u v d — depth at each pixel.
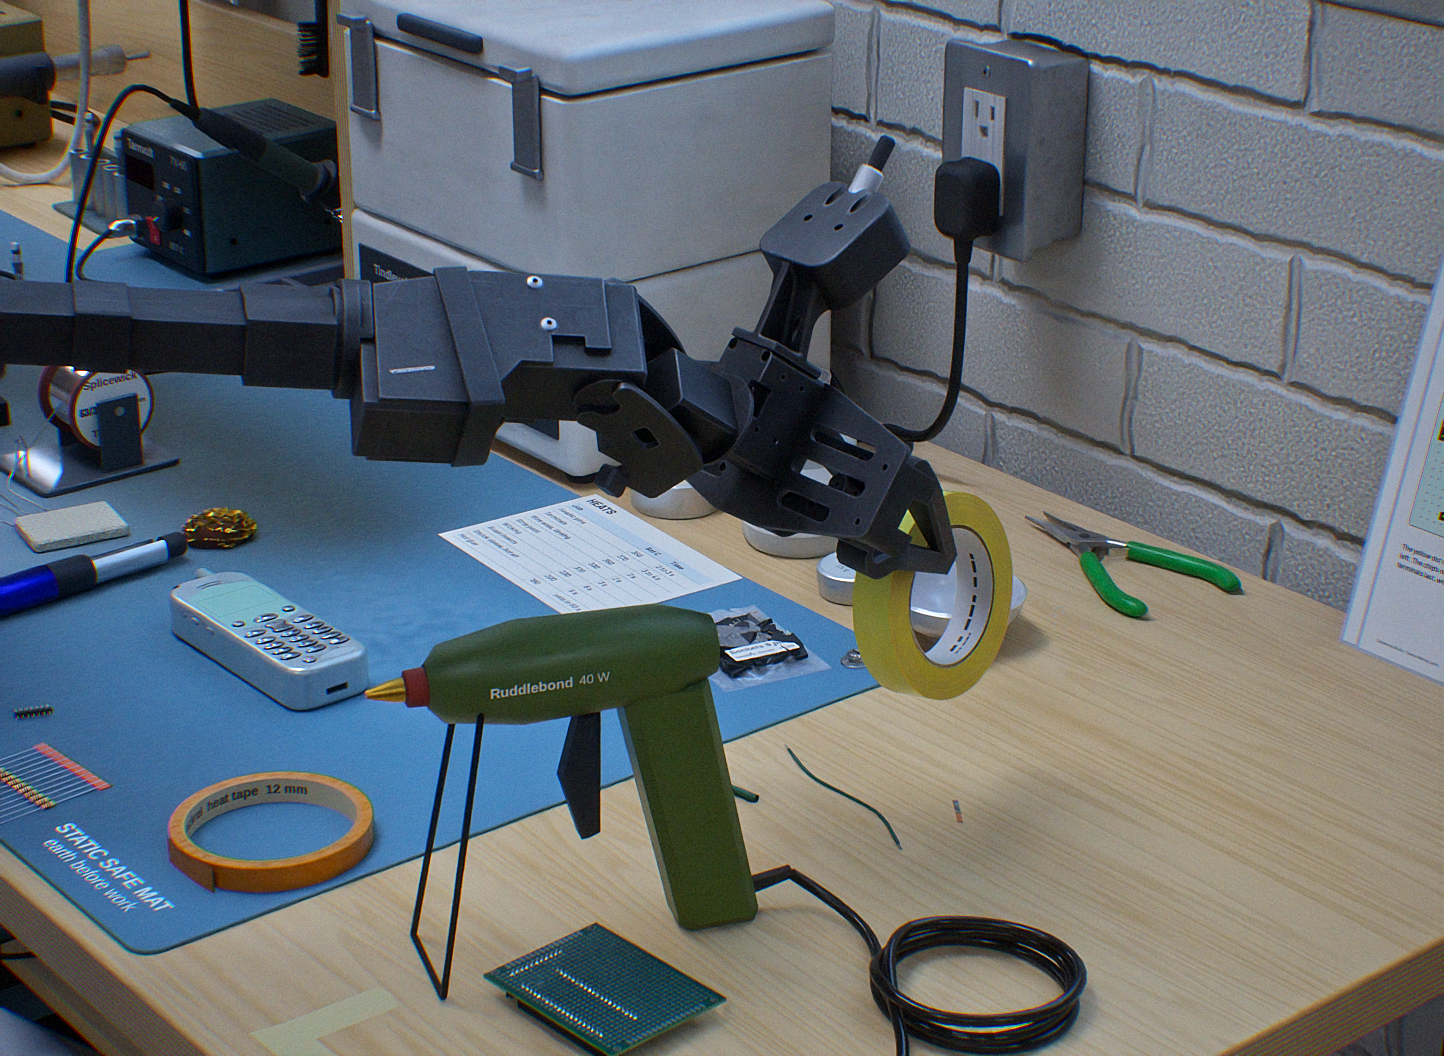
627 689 1.135
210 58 2.284
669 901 1.202
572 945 1.167
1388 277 1.456
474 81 1.627
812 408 1.173
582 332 1.093
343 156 1.811
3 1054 1.252
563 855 1.257
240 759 1.337
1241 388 1.554
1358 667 1.438
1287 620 1.491
